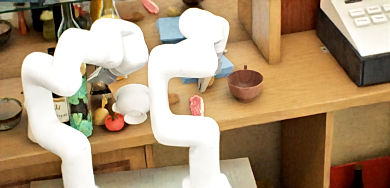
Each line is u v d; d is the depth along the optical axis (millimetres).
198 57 2096
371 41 2659
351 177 3251
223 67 2751
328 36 2846
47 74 2068
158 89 2148
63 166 2201
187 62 2100
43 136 2208
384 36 2676
